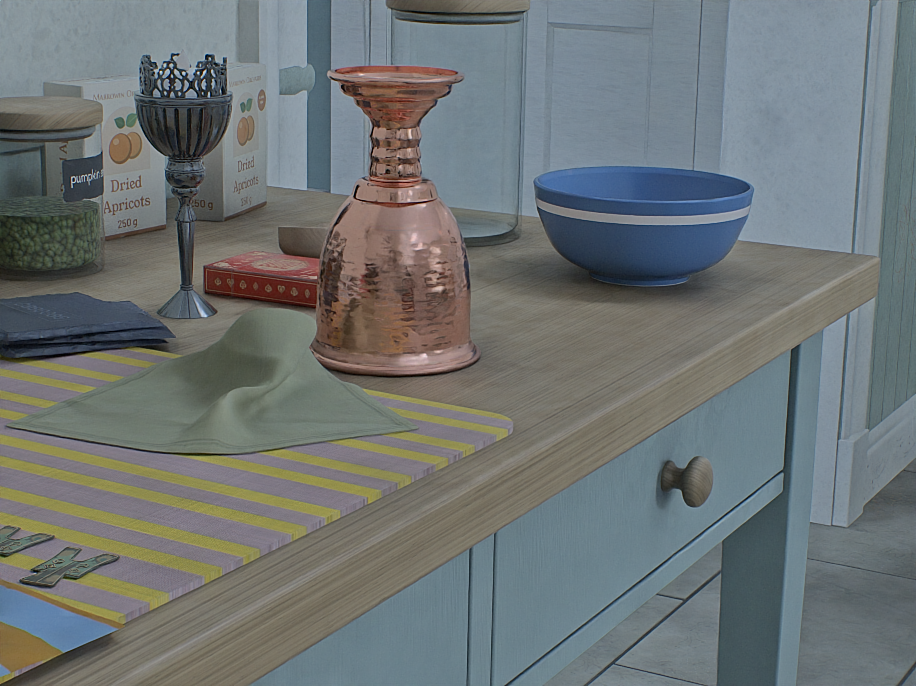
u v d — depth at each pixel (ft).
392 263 3.296
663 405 3.370
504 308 3.865
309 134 14.972
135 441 2.862
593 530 3.467
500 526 2.842
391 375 3.314
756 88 11.192
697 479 3.688
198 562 2.377
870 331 11.417
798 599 4.634
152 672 2.100
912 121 11.835
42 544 2.429
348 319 3.333
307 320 3.066
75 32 4.786
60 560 2.361
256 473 2.734
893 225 11.774
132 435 2.893
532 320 3.765
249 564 2.405
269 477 2.717
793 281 4.186
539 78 13.887
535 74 13.896
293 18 5.567
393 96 3.255
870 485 12.002
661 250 3.976
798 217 11.230
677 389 3.421
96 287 3.979
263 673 2.305
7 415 2.998
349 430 2.942
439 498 2.677
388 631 2.820
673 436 3.766
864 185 11.023
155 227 4.615
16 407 3.043
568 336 3.639
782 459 4.420
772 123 11.188
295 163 5.680
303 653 2.610
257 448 2.840
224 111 3.633
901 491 12.221
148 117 3.604
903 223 11.976
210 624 2.211
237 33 5.402
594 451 3.121
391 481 2.711
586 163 13.882
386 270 3.296
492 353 3.497
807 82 11.032
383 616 2.800
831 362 11.316
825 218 11.149
